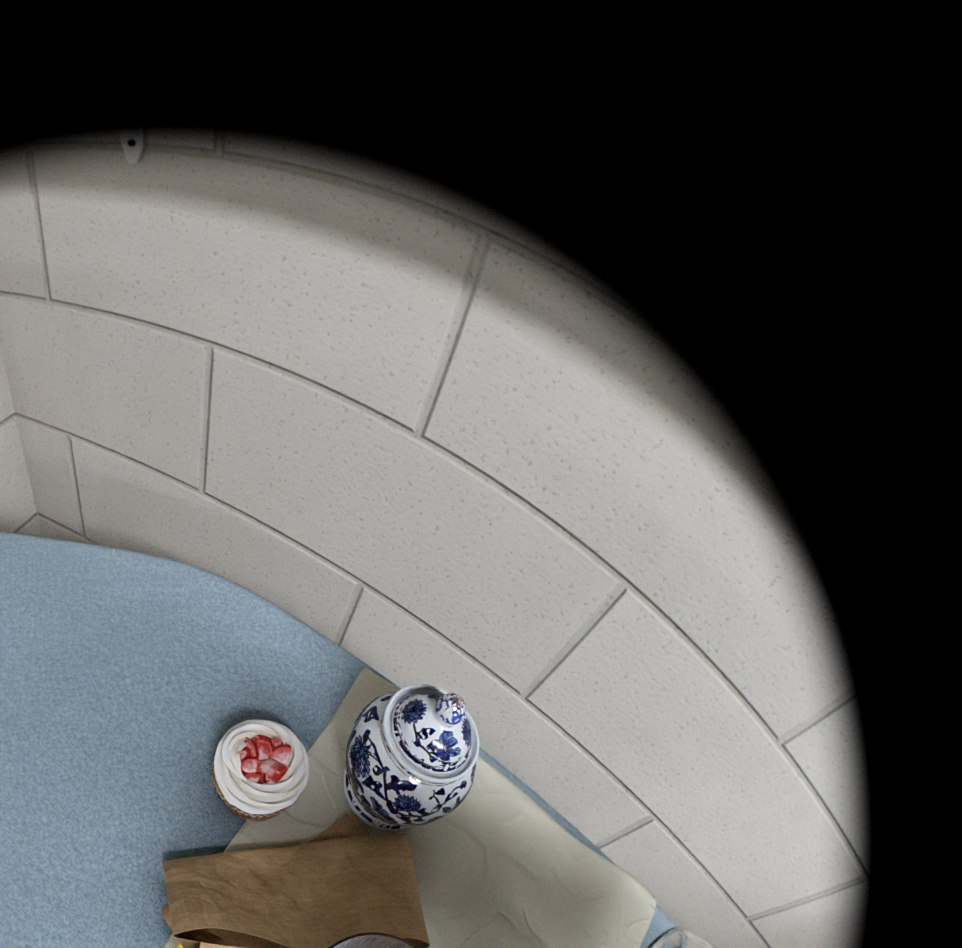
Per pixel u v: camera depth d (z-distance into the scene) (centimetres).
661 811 51.1
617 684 44.9
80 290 43.7
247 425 50.2
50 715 47.6
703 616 32.4
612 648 42.5
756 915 47.2
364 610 62.6
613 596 38.5
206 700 47.9
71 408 61.5
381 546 53.3
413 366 34.3
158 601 50.6
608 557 36.0
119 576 51.4
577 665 47.1
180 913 37.6
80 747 46.8
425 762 35.7
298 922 39.7
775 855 40.2
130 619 50.1
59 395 60.4
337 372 39.0
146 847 44.7
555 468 33.5
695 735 41.0
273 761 41.4
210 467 58.4
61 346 52.5
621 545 34.2
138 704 47.8
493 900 43.4
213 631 49.7
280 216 27.6
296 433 47.6
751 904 47.0
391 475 45.2
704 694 37.3
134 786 46.0
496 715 60.9
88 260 39.6
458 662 58.9
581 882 43.8
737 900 48.8
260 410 47.6
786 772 33.8
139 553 52.4
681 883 55.4
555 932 42.7
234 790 41.6
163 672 48.6
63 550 52.3
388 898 39.6
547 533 38.9
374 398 39.2
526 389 29.6
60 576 51.4
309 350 38.5
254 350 41.6
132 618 50.1
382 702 38.8
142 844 44.7
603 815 59.0
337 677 48.6
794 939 43.3
